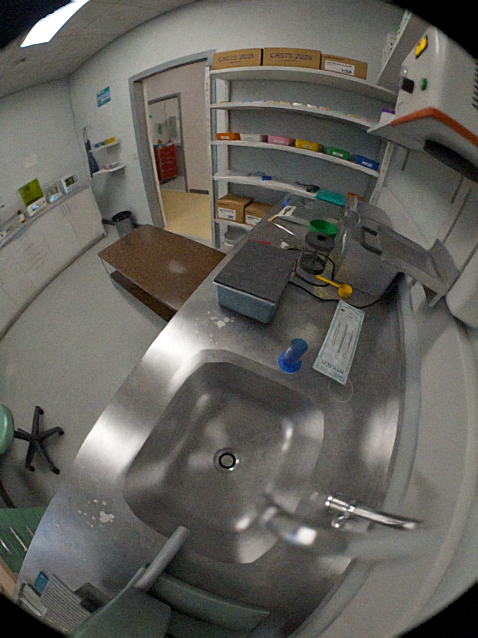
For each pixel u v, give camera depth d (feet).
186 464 1.407
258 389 1.578
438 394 0.653
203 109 6.713
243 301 1.551
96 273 6.643
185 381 1.396
